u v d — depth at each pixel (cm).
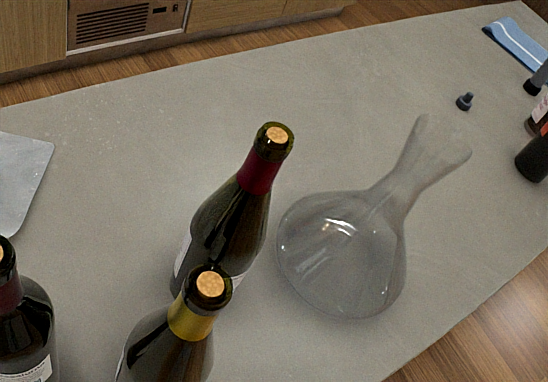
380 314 62.7
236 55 92.5
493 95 98.8
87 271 61.4
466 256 70.5
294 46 97.2
